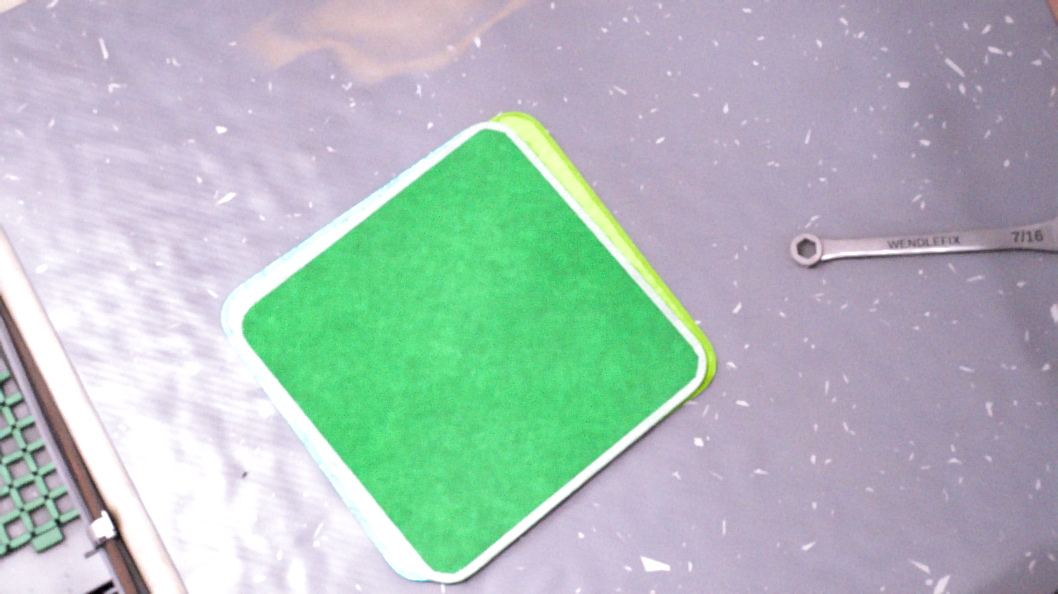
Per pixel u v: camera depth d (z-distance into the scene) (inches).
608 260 45.98
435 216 46.28
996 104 47.27
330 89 47.40
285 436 45.05
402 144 47.01
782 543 44.35
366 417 44.95
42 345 46.44
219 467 44.85
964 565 44.21
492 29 47.82
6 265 46.96
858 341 45.65
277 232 46.40
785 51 47.66
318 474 44.80
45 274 46.12
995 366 45.48
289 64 47.58
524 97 47.33
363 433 44.85
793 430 45.07
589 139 47.04
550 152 46.89
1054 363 45.50
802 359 45.53
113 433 45.07
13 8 47.99
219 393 45.33
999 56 47.61
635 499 44.63
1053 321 45.78
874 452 44.93
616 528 44.45
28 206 46.59
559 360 45.31
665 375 45.22
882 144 46.99
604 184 46.72
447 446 44.76
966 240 46.11
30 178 46.78
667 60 47.59
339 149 46.97
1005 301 45.91
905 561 44.24
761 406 45.23
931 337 45.68
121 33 47.81
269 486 44.73
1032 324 45.76
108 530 45.66
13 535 59.36
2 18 47.92
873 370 45.46
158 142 47.03
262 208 46.57
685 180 46.75
